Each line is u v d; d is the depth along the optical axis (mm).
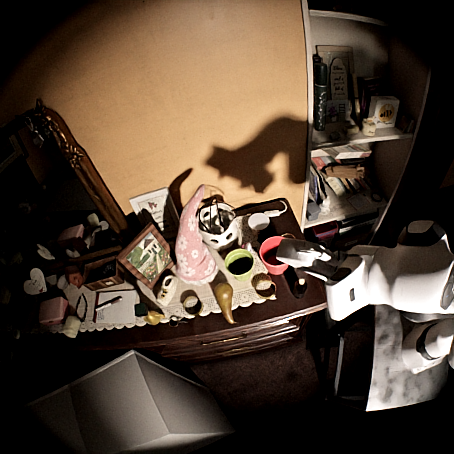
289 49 500
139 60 473
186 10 383
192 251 693
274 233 888
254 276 809
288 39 474
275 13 408
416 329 582
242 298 772
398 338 617
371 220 1299
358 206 1189
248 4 385
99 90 510
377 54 677
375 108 735
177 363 1283
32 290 859
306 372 1213
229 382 1270
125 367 718
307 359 1258
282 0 373
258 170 857
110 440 508
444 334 393
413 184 1526
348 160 1132
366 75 777
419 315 286
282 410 1105
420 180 1496
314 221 1200
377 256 287
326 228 1376
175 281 826
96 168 715
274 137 749
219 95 604
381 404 504
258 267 823
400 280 240
